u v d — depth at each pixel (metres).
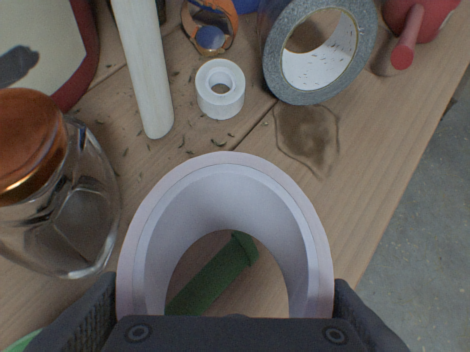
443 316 1.148
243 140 0.301
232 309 0.228
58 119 0.166
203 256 0.244
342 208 0.276
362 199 0.283
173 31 0.370
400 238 1.279
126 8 0.191
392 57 0.319
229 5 0.317
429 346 1.094
